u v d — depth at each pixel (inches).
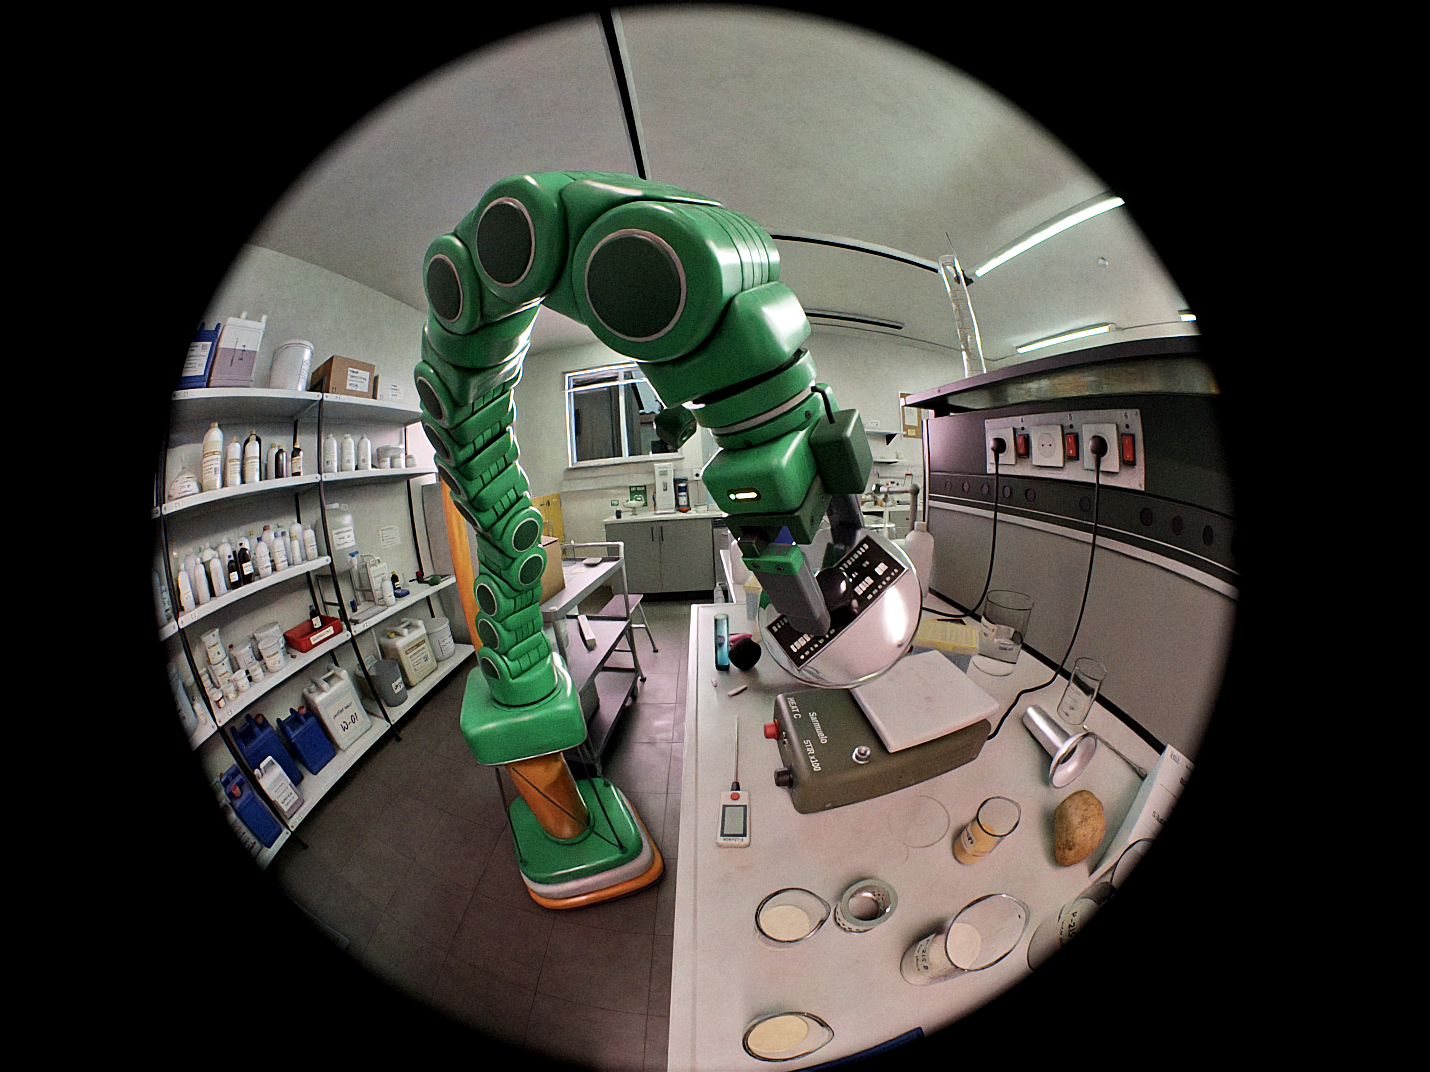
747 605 37.00
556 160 29.43
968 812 8.29
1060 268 28.77
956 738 10.46
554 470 146.46
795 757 12.12
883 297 89.16
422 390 8.98
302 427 34.43
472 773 44.26
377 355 54.32
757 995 2.99
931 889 5.45
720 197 48.28
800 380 5.22
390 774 36.30
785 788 13.07
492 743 21.21
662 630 109.39
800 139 26.86
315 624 36.50
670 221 3.01
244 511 19.87
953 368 131.95
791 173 37.89
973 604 26.59
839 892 6.92
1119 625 8.70
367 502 59.94
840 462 5.87
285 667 22.38
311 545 33.45
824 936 5.09
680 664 87.87
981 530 25.33
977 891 4.16
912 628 7.39
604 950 16.84
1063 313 48.00
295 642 27.68
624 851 26.68
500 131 16.25
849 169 32.76
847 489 6.24
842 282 84.31
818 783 10.45
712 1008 2.56
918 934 3.67
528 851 24.63
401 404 55.62
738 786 13.15
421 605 80.66
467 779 42.43
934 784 10.78
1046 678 14.32
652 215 2.99
